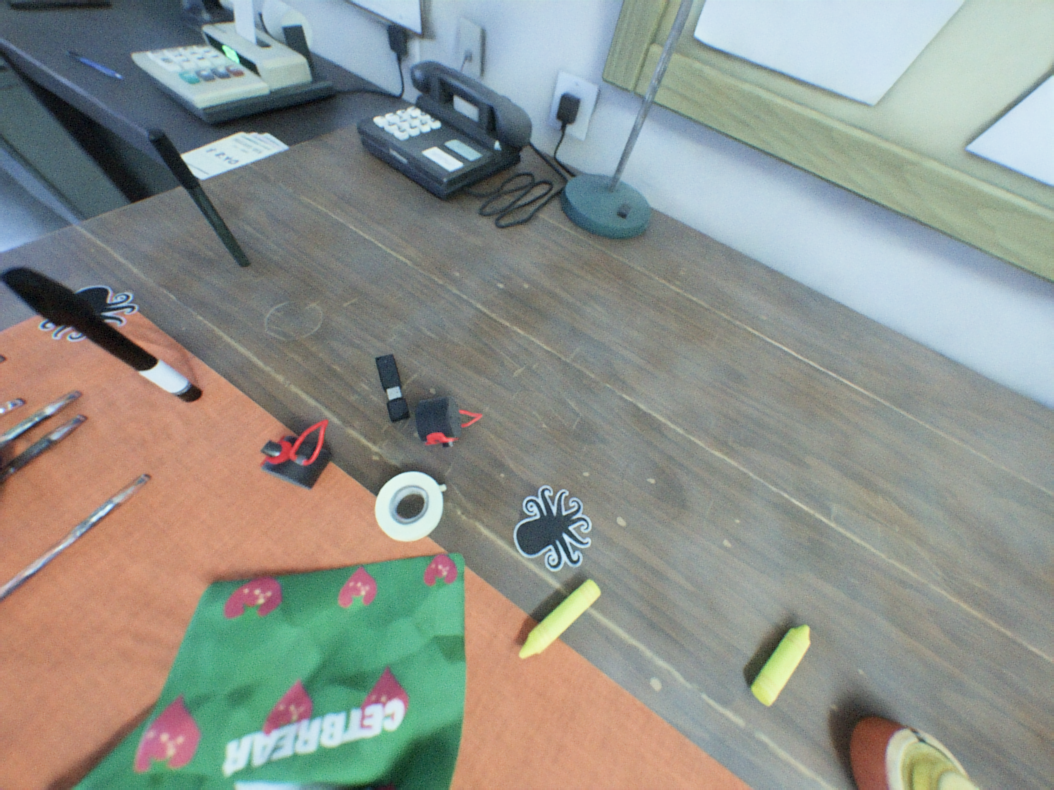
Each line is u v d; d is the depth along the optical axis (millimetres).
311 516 284
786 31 424
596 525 321
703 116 510
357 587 262
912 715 284
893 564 351
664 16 476
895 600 332
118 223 408
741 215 601
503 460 338
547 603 281
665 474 360
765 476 379
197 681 202
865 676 293
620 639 277
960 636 325
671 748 247
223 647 215
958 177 420
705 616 296
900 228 504
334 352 368
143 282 373
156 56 593
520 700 246
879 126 440
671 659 276
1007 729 291
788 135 475
